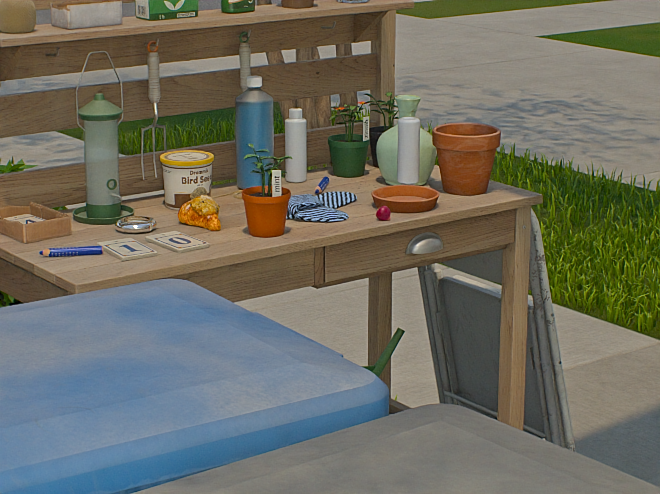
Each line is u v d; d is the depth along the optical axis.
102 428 1.935
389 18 3.911
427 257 3.489
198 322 2.298
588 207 7.125
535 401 3.978
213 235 3.278
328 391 2.075
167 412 1.984
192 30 3.599
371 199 3.575
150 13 3.421
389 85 3.956
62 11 3.300
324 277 3.331
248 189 3.301
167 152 3.630
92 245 3.203
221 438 1.969
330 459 1.824
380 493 1.735
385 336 4.130
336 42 3.848
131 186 3.592
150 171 3.614
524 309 3.701
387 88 3.955
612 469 1.836
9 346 2.196
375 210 3.480
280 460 1.838
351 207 3.505
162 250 3.169
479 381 4.143
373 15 3.800
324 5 3.693
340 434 1.928
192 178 3.452
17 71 3.364
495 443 1.871
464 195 3.611
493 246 3.602
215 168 3.718
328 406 2.058
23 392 2.027
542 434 3.949
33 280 3.143
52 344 2.205
